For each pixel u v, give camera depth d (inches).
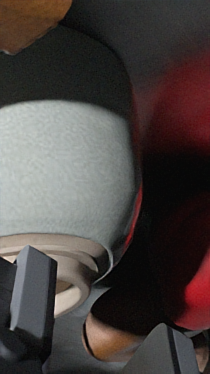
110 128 11.08
